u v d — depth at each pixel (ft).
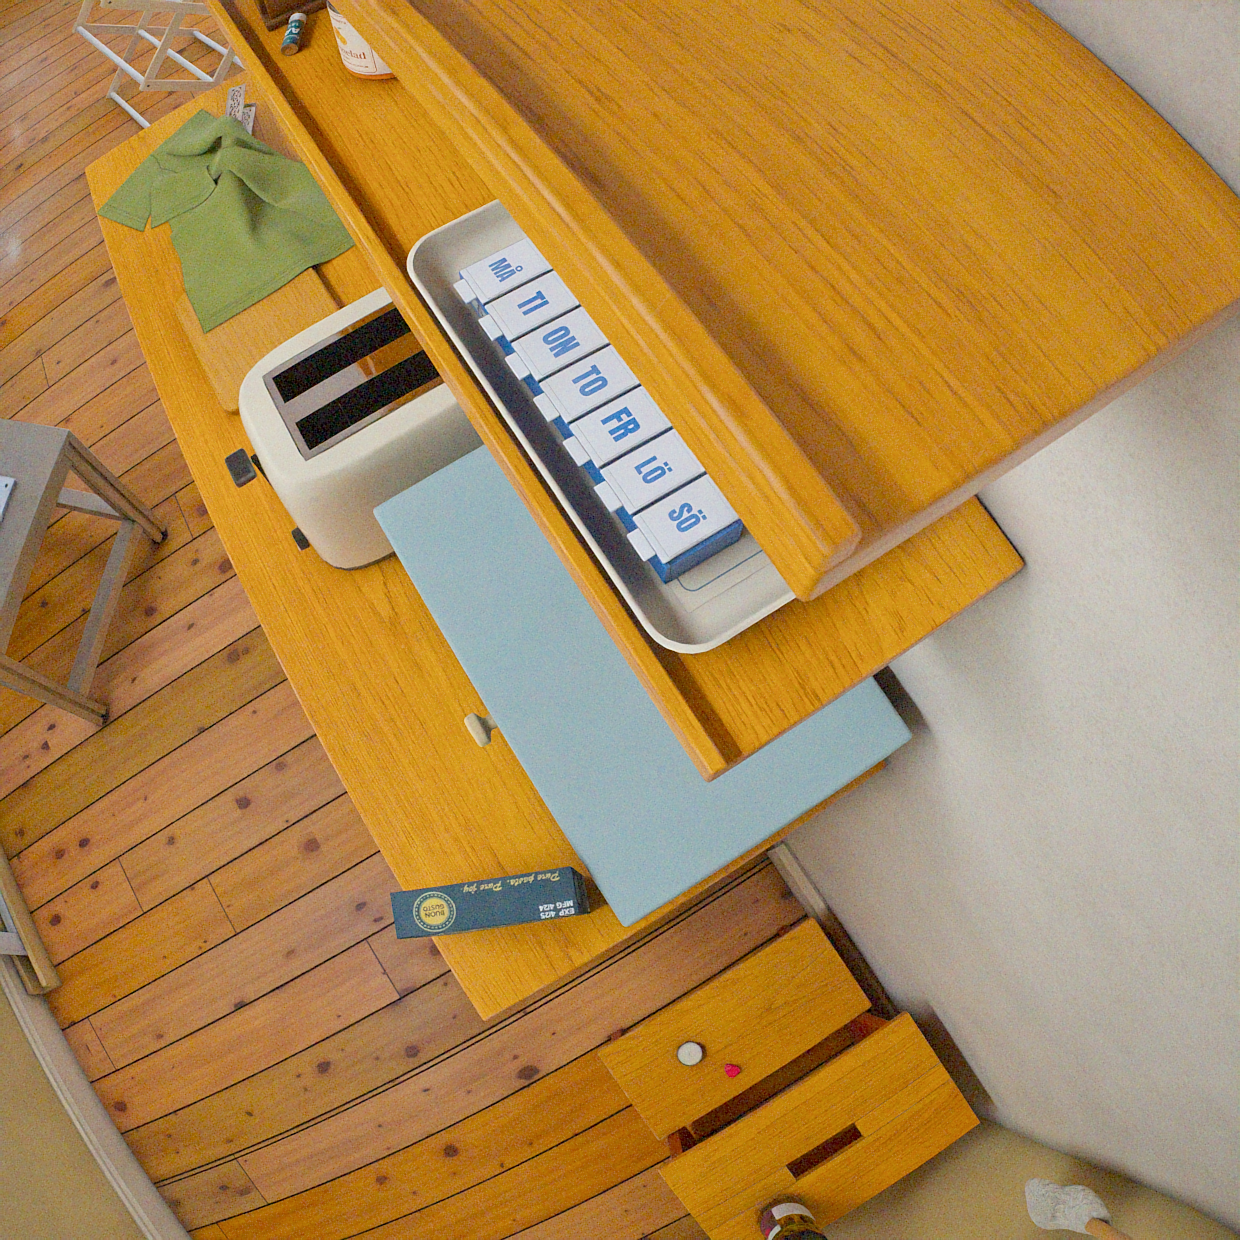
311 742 5.898
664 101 0.774
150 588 6.207
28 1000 5.080
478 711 3.020
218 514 3.226
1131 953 1.986
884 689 2.683
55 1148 4.250
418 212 1.893
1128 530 1.340
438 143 1.956
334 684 3.046
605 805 2.366
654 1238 4.961
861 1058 3.910
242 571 3.162
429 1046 5.347
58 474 4.865
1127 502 1.308
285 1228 4.911
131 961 5.448
